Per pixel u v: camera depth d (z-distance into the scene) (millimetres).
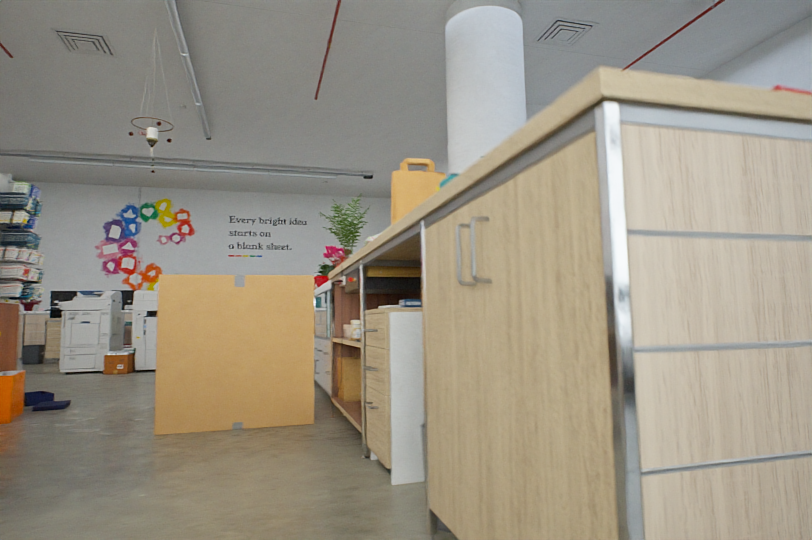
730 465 723
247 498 1890
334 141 10539
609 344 710
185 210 13906
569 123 812
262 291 3268
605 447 719
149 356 7333
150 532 1594
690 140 762
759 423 745
